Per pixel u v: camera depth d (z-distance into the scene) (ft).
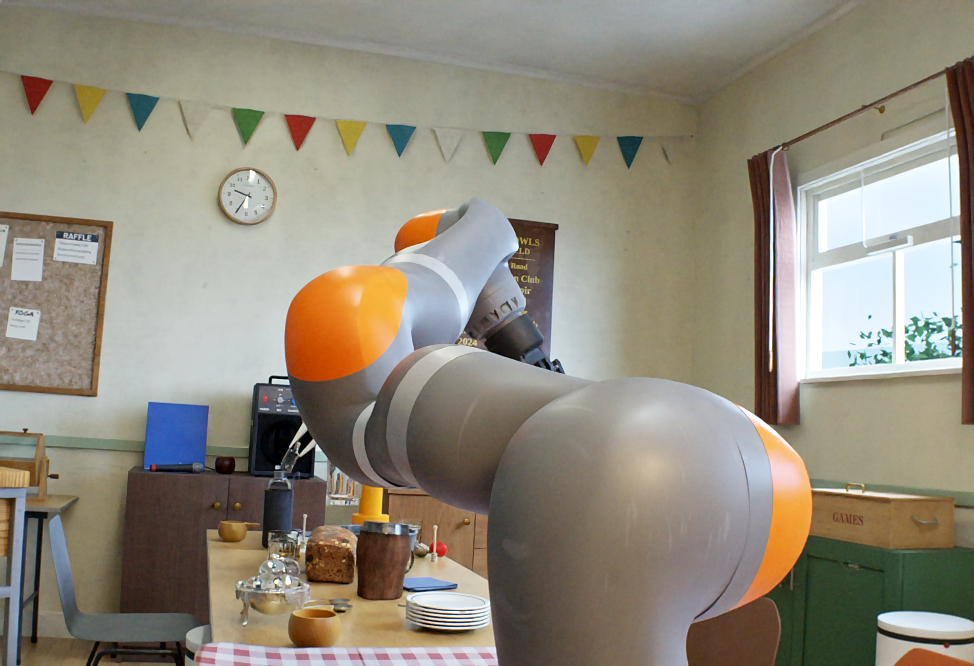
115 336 14.457
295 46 15.665
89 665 9.631
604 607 1.691
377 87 15.995
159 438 13.756
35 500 12.621
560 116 16.888
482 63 16.482
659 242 17.202
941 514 10.240
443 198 16.137
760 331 14.384
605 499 1.713
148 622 9.397
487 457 2.340
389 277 3.155
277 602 5.680
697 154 17.553
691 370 17.144
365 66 15.970
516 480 1.843
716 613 1.899
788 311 13.820
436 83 16.295
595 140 16.910
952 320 10.176
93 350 14.303
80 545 14.024
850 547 10.442
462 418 2.352
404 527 6.992
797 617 11.264
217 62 15.277
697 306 17.156
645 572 1.693
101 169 14.617
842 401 12.910
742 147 16.001
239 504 13.164
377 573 6.834
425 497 13.950
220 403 14.811
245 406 14.914
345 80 15.851
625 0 13.791
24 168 14.286
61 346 14.174
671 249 17.257
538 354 4.253
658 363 16.971
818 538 11.064
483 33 15.313
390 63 16.098
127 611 12.700
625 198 17.093
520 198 16.526
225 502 13.211
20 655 12.043
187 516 13.049
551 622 1.732
